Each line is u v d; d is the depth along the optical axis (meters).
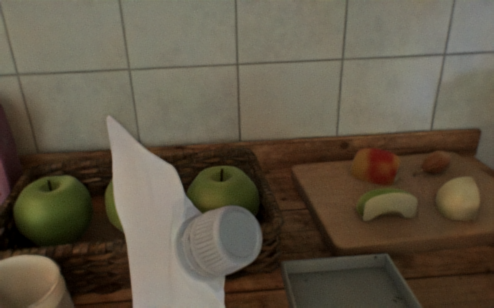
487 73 0.612
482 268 0.417
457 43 0.590
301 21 0.561
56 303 0.298
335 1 0.553
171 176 0.205
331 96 0.609
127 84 0.579
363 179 0.552
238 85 0.592
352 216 0.476
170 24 0.550
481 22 0.580
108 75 0.572
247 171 0.573
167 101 0.594
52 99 0.580
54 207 0.430
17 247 0.464
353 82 0.602
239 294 0.395
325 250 0.452
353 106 0.618
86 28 0.544
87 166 0.542
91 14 0.538
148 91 0.586
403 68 0.599
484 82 0.618
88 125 0.600
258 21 0.557
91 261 0.385
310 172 0.580
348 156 0.637
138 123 0.604
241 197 0.443
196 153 0.559
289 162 0.634
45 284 0.343
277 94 0.601
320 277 0.409
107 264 0.389
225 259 0.165
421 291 0.391
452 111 0.633
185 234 0.182
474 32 0.585
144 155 0.226
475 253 0.439
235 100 0.601
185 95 0.592
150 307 0.249
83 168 0.544
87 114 0.593
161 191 0.216
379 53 0.587
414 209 0.465
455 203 0.459
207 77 0.583
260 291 0.398
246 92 0.597
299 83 0.597
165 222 0.219
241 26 0.558
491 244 0.452
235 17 0.552
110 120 0.282
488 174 0.599
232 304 0.384
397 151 0.640
